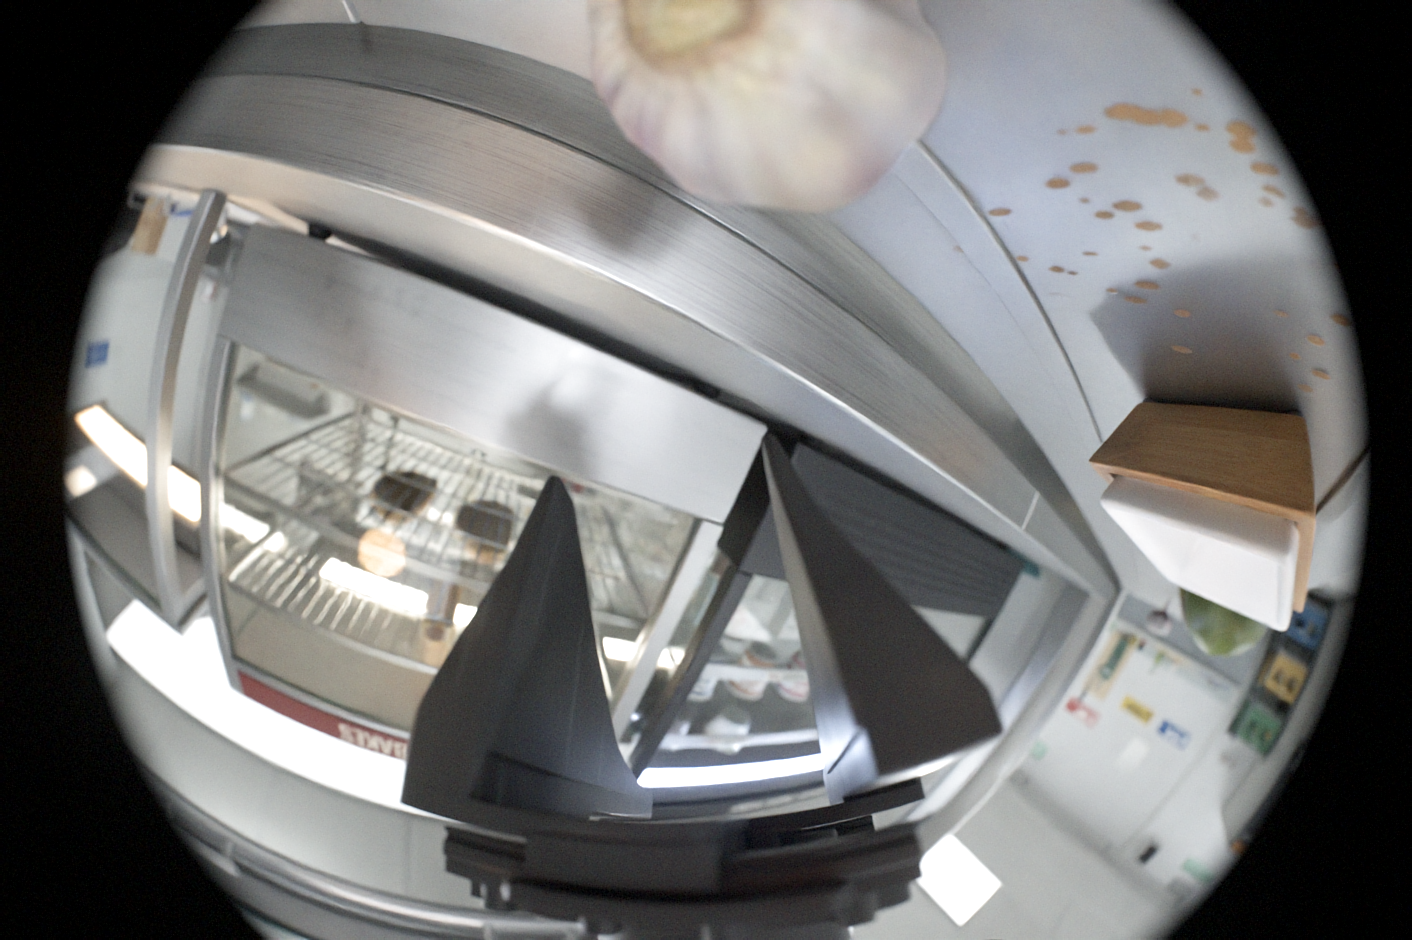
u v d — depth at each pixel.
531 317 0.444
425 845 0.796
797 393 0.191
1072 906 0.805
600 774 0.087
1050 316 0.104
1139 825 1.109
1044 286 0.092
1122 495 0.096
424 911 0.244
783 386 0.190
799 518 0.078
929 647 0.054
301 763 0.711
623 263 0.125
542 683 0.076
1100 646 2.311
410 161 0.085
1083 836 1.502
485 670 0.063
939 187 0.079
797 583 0.085
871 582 0.065
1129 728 1.726
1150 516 0.082
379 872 0.565
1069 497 0.352
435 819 0.926
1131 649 2.025
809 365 0.162
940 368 0.207
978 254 0.096
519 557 0.083
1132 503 0.091
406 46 0.067
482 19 0.054
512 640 0.069
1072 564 0.402
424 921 0.291
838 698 0.059
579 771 0.078
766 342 0.152
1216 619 0.093
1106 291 0.074
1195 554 0.102
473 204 0.099
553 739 0.073
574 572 0.102
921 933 0.918
